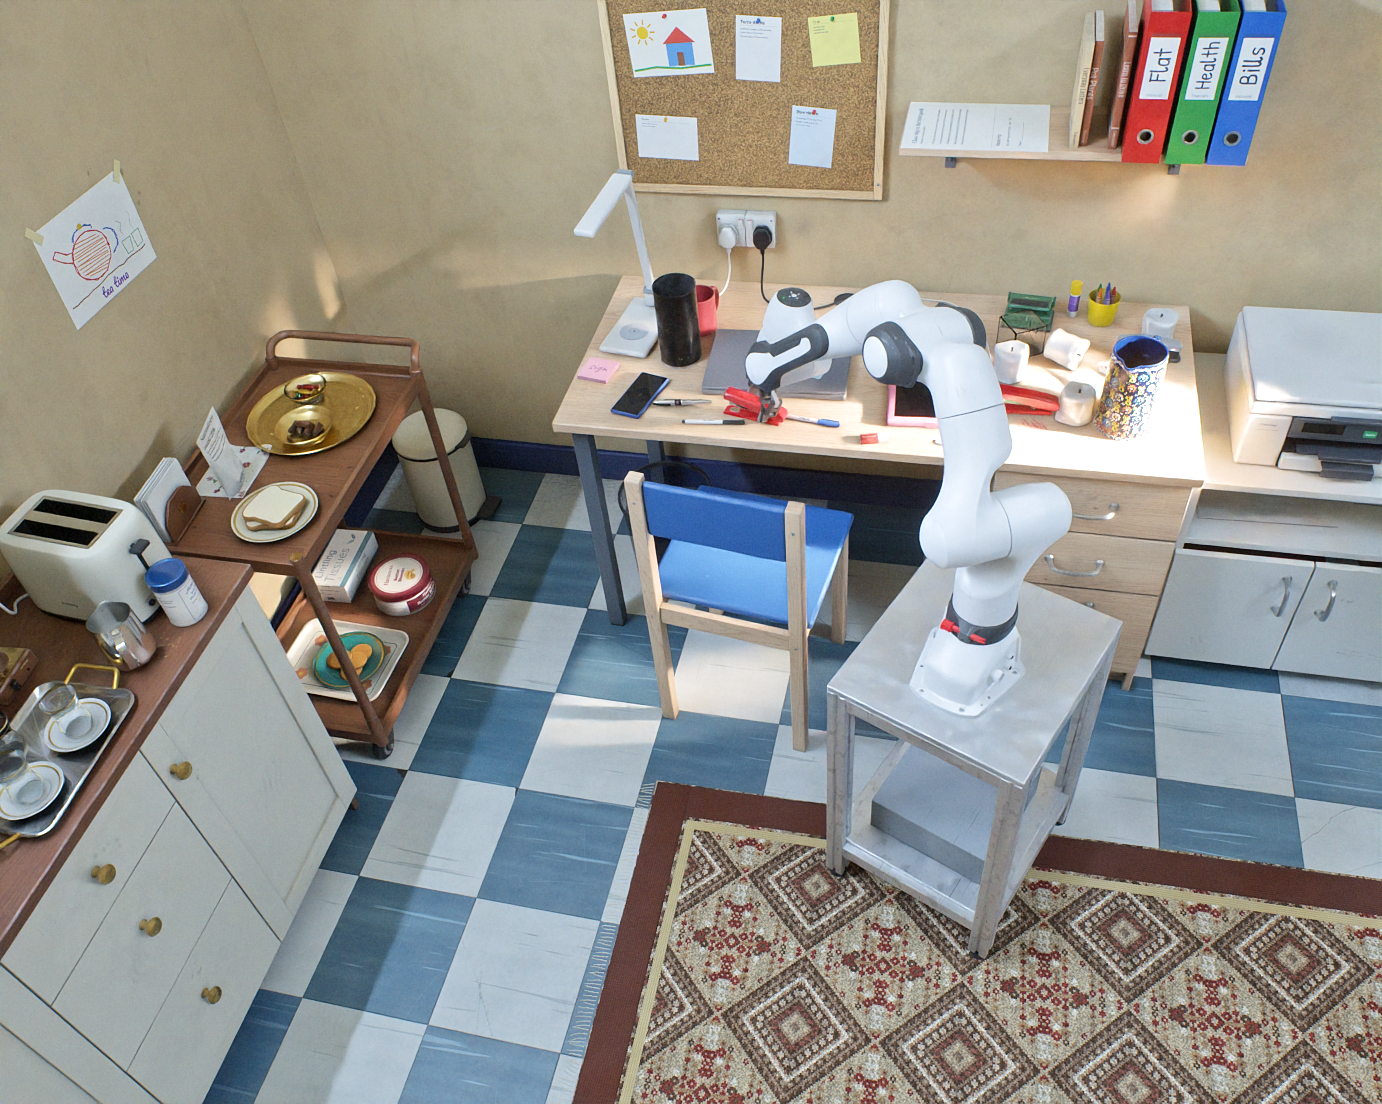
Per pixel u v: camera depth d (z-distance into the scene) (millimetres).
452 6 2661
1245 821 2633
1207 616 2772
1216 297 2733
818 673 3035
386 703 2935
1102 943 2465
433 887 2705
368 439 2709
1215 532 2656
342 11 2733
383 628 3087
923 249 2823
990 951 2475
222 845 2299
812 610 2592
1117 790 2717
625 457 3552
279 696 2455
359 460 2658
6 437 2236
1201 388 2732
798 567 2390
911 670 2150
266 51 2856
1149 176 2565
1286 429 2449
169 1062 2208
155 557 2154
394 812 2858
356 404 2802
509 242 3095
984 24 2417
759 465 3461
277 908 2525
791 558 2378
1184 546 2847
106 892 1983
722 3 2501
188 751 2174
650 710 3002
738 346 2752
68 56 2282
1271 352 2503
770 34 2523
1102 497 2460
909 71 2523
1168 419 2474
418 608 3141
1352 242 2564
